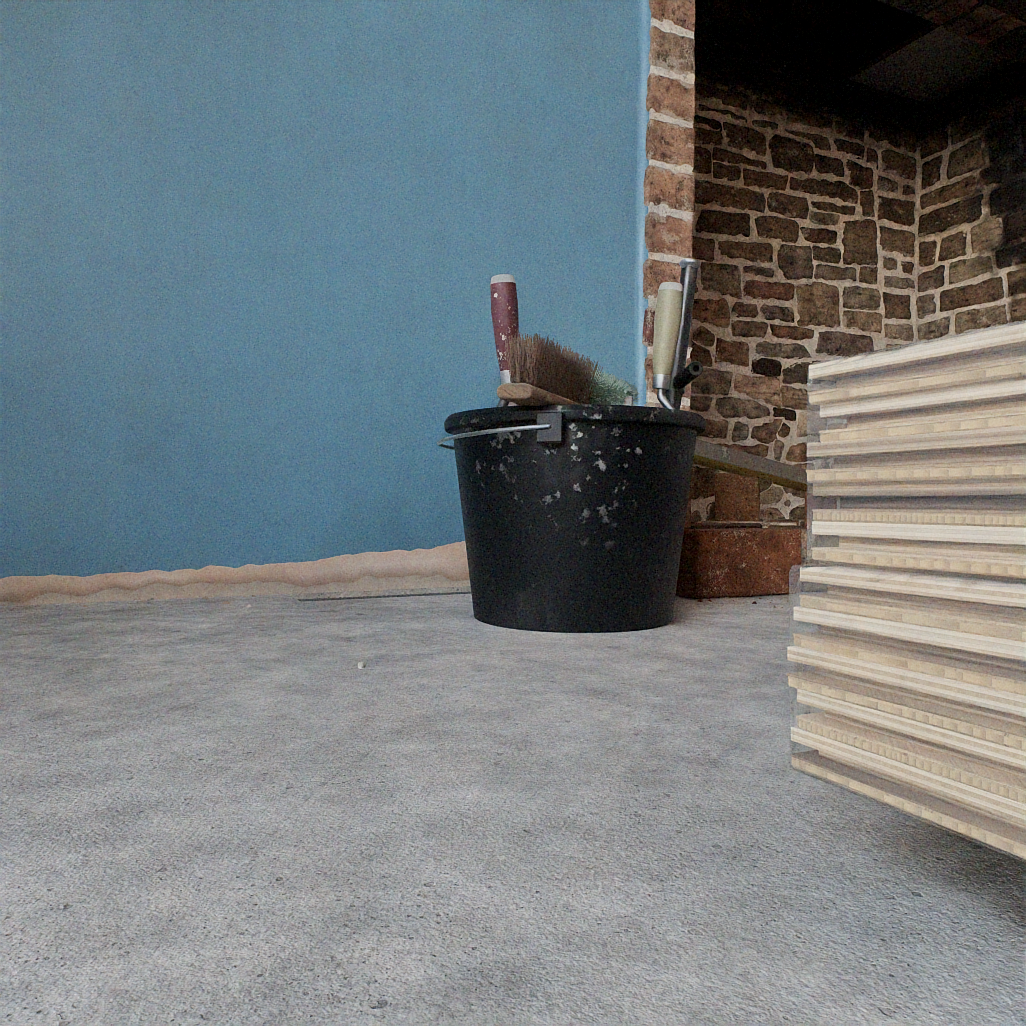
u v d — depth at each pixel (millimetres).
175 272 1254
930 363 278
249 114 1300
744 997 251
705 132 2645
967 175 2915
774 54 2783
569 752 493
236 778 444
